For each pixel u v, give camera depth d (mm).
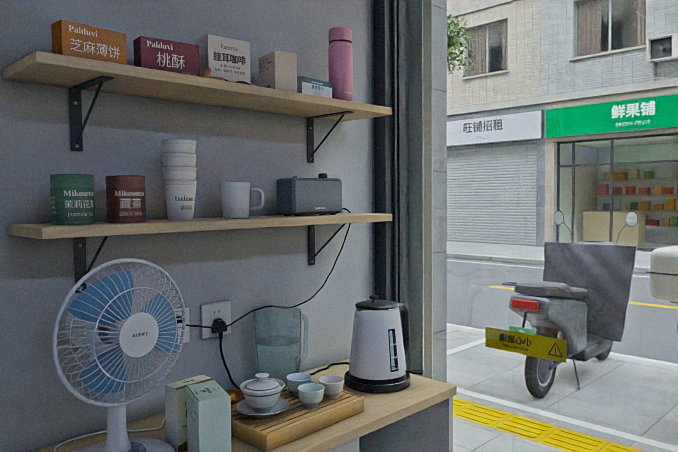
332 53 1587
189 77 1172
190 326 1326
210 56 1301
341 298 1784
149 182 1328
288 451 1149
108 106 1256
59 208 1066
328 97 1550
